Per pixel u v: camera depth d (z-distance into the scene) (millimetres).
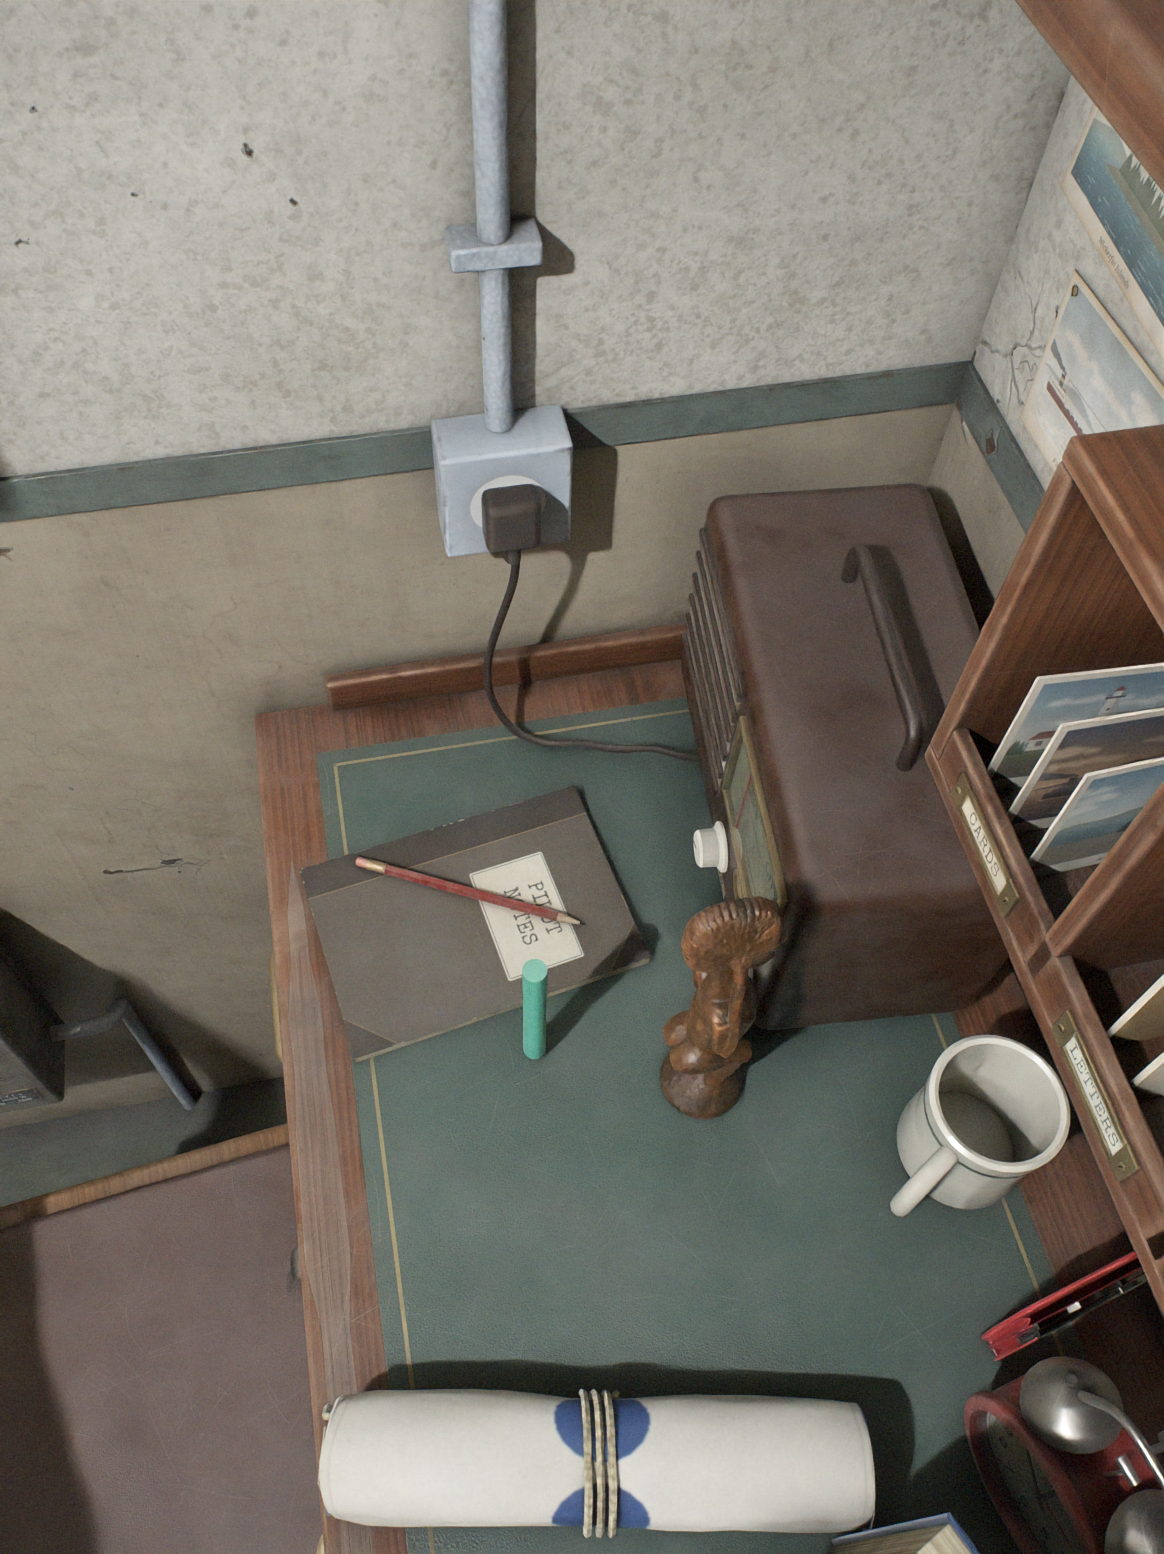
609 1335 741
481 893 881
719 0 608
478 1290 753
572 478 848
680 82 637
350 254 679
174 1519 933
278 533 835
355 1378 726
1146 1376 737
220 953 1300
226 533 826
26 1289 1017
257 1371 989
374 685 963
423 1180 787
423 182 653
